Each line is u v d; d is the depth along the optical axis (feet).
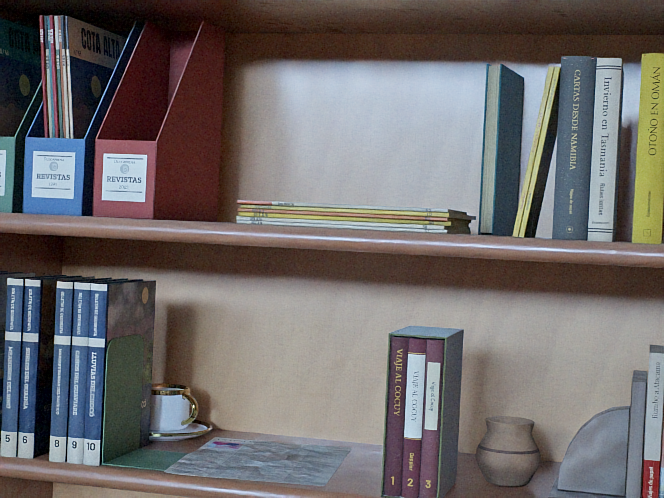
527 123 5.928
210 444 5.913
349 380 6.178
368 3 5.292
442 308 6.048
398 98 6.097
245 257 6.320
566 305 5.887
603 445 4.892
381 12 5.501
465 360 6.020
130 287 5.529
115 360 5.393
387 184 6.116
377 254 6.133
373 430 6.147
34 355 5.379
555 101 4.845
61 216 5.307
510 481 5.236
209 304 6.375
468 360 6.016
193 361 6.402
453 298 6.033
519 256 4.770
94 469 5.269
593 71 4.727
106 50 5.784
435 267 6.055
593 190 4.723
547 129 4.777
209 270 6.373
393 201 6.109
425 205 6.066
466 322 6.017
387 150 6.114
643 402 4.709
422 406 4.911
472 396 6.012
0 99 5.524
